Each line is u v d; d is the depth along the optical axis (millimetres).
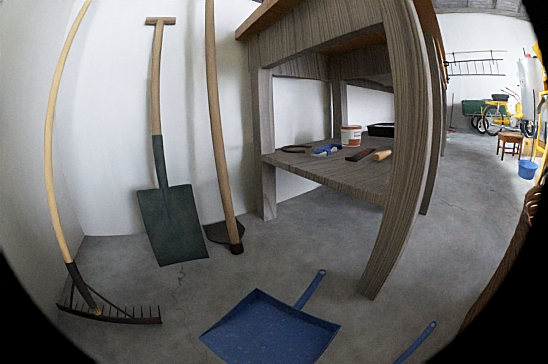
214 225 698
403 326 105
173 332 170
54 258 144
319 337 172
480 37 1513
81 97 437
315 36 425
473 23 1573
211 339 175
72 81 406
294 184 962
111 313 141
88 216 435
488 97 1682
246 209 817
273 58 607
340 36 360
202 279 385
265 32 637
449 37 2460
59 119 380
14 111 121
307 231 634
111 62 495
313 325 214
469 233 243
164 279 352
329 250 498
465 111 1963
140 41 548
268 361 119
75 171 422
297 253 509
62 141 390
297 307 255
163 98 617
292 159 610
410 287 217
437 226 402
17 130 136
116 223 505
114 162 521
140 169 577
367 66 796
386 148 634
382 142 760
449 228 348
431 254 290
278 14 529
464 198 456
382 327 137
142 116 579
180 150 659
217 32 708
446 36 2538
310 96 993
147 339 117
